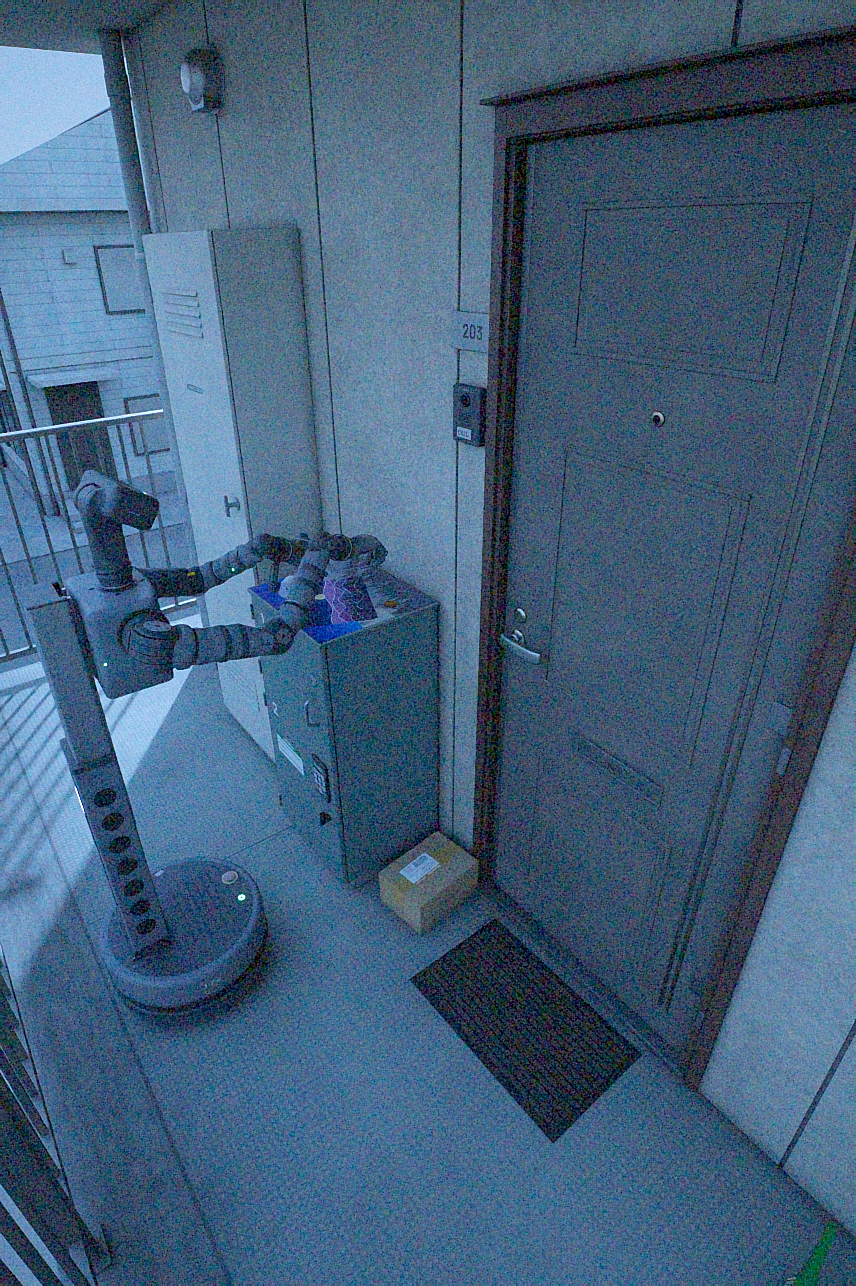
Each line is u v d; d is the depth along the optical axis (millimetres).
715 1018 1589
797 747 1214
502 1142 1644
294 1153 1628
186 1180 1578
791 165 974
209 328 2030
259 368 2087
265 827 2560
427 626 2003
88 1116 1698
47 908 2248
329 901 2269
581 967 2023
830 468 1064
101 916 2221
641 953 1790
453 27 1337
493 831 2197
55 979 2026
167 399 3076
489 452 1620
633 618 1474
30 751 2954
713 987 1578
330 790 2061
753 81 944
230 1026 1903
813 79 887
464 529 1808
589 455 1432
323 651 1814
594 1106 1711
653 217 1165
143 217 2737
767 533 1179
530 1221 1503
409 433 1870
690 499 1277
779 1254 1436
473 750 2102
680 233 1135
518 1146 1636
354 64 1594
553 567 1618
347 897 2282
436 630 2032
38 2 2130
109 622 1396
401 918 2206
